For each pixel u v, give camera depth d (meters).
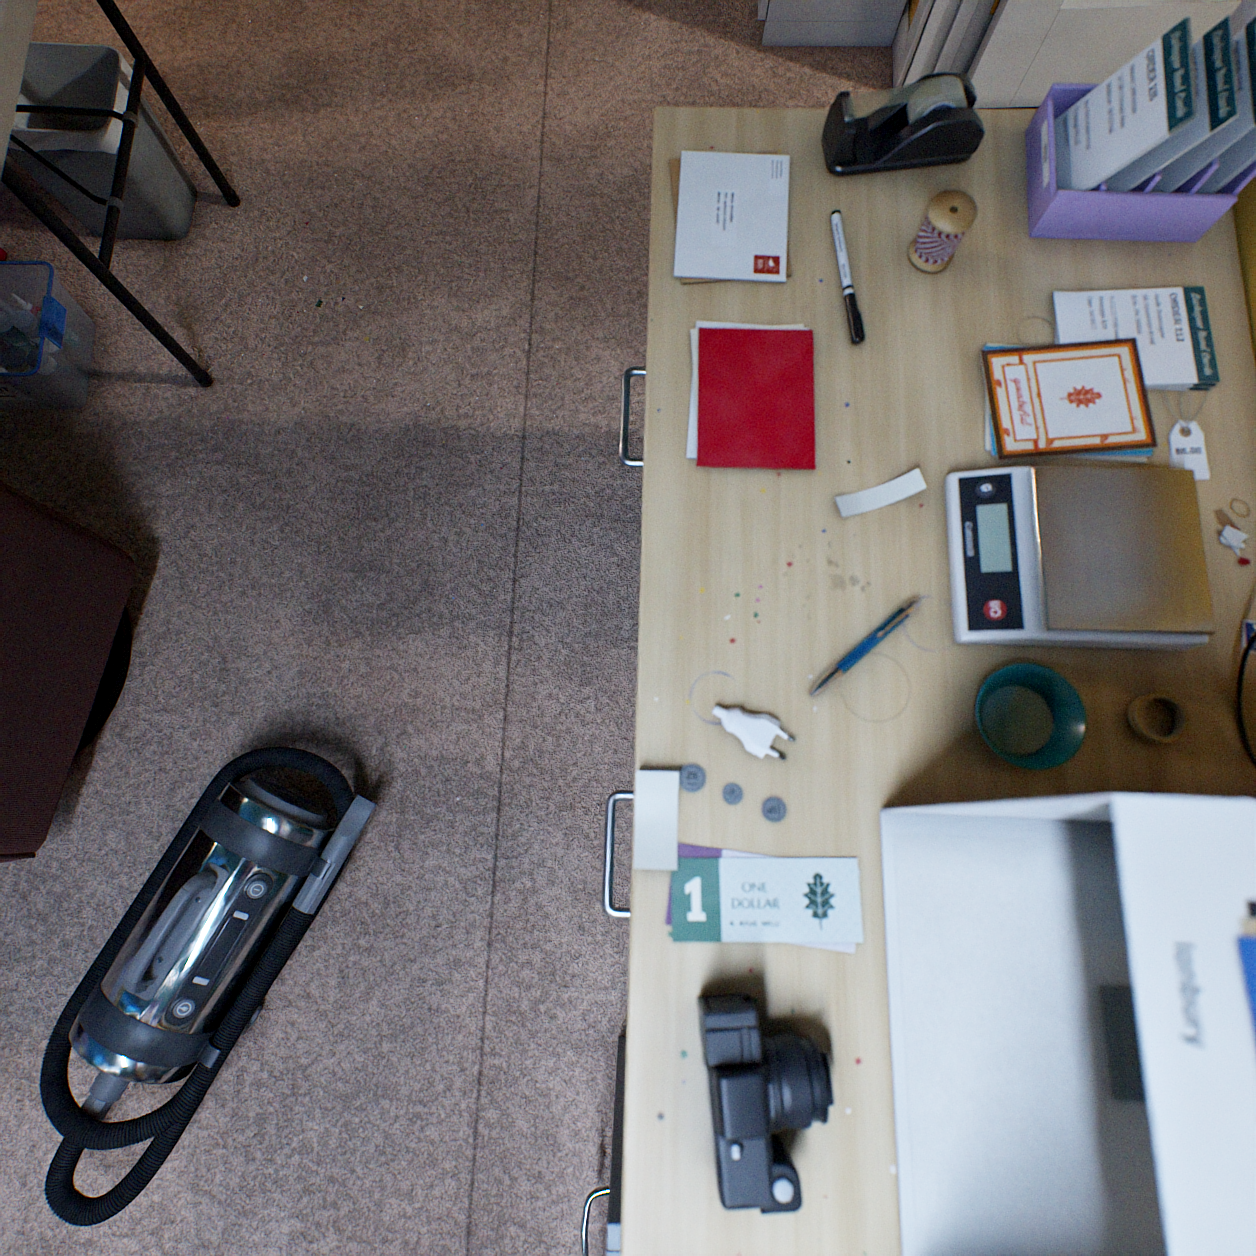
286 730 1.619
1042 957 0.664
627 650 1.650
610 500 1.727
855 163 0.832
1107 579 0.694
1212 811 0.360
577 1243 1.410
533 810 1.578
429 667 1.646
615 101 1.964
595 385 1.790
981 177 0.842
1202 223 0.796
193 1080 1.308
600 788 1.586
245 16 2.029
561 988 1.503
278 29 2.019
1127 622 0.685
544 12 2.025
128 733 1.621
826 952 0.669
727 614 0.737
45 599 1.330
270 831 1.327
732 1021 0.597
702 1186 0.631
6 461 1.760
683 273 0.815
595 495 1.730
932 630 0.732
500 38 2.009
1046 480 0.716
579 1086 1.465
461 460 1.752
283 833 1.335
